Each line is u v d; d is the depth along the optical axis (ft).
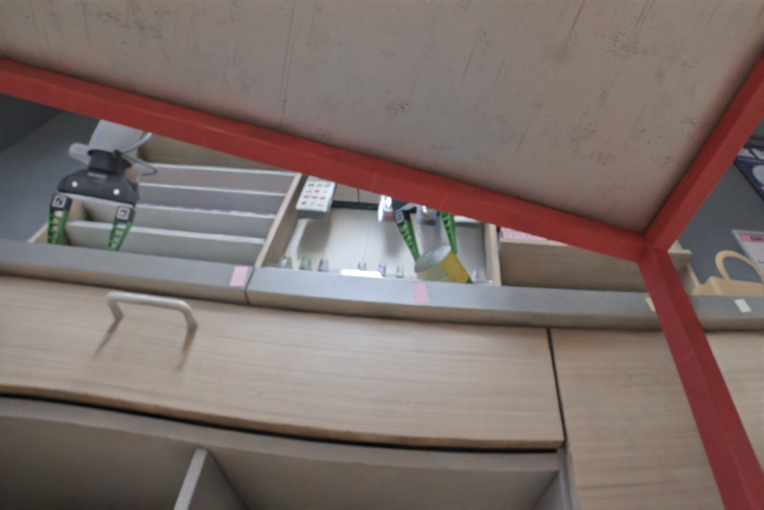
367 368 1.531
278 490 1.509
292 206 5.011
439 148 1.437
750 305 1.838
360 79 1.297
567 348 1.680
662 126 1.390
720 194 6.949
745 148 8.388
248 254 4.525
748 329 1.830
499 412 1.452
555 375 1.612
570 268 4.690
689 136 1.410
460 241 5.309
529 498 1.525
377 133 1.403
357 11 1.180
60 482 1.602
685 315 1.351
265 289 1.660
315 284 1.711
